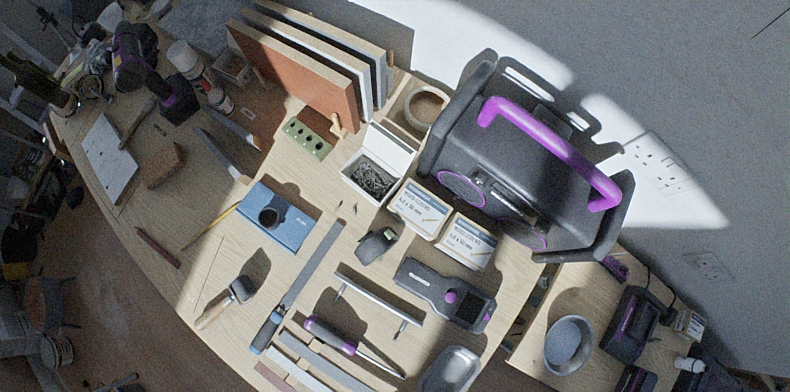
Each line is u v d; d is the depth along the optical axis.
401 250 0.515
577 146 0.478
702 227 0.357
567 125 0.424
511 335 0.925
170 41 0.656
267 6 0.442
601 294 0.559
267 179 0.549
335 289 0.500
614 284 0.563
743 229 0.272
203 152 0.566
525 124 0.308
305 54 0.451
